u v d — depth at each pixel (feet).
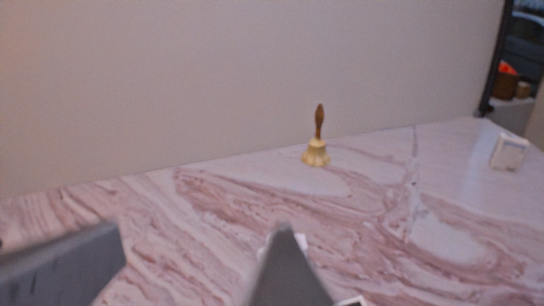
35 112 1.808
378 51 2.452
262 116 2.464
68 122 1.946
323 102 2.573
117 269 0.216
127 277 1.467
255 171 2.365
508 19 2.580
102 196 2.094
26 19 1.466
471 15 2.522
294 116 2.560
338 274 1.492
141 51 1.876
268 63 2.226
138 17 1.745
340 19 2.190
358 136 2.861
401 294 1.347
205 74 2.121
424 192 2.062
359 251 1.622
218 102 2.275
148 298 1.361
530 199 1.891
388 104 2.816
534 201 1.865
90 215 1.901
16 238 1.650
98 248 0.196
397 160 2.462
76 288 0.167
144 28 1.798
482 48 2.814
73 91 1.845
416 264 1.503
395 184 2.164
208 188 2.180
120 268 0.220
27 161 1.967
